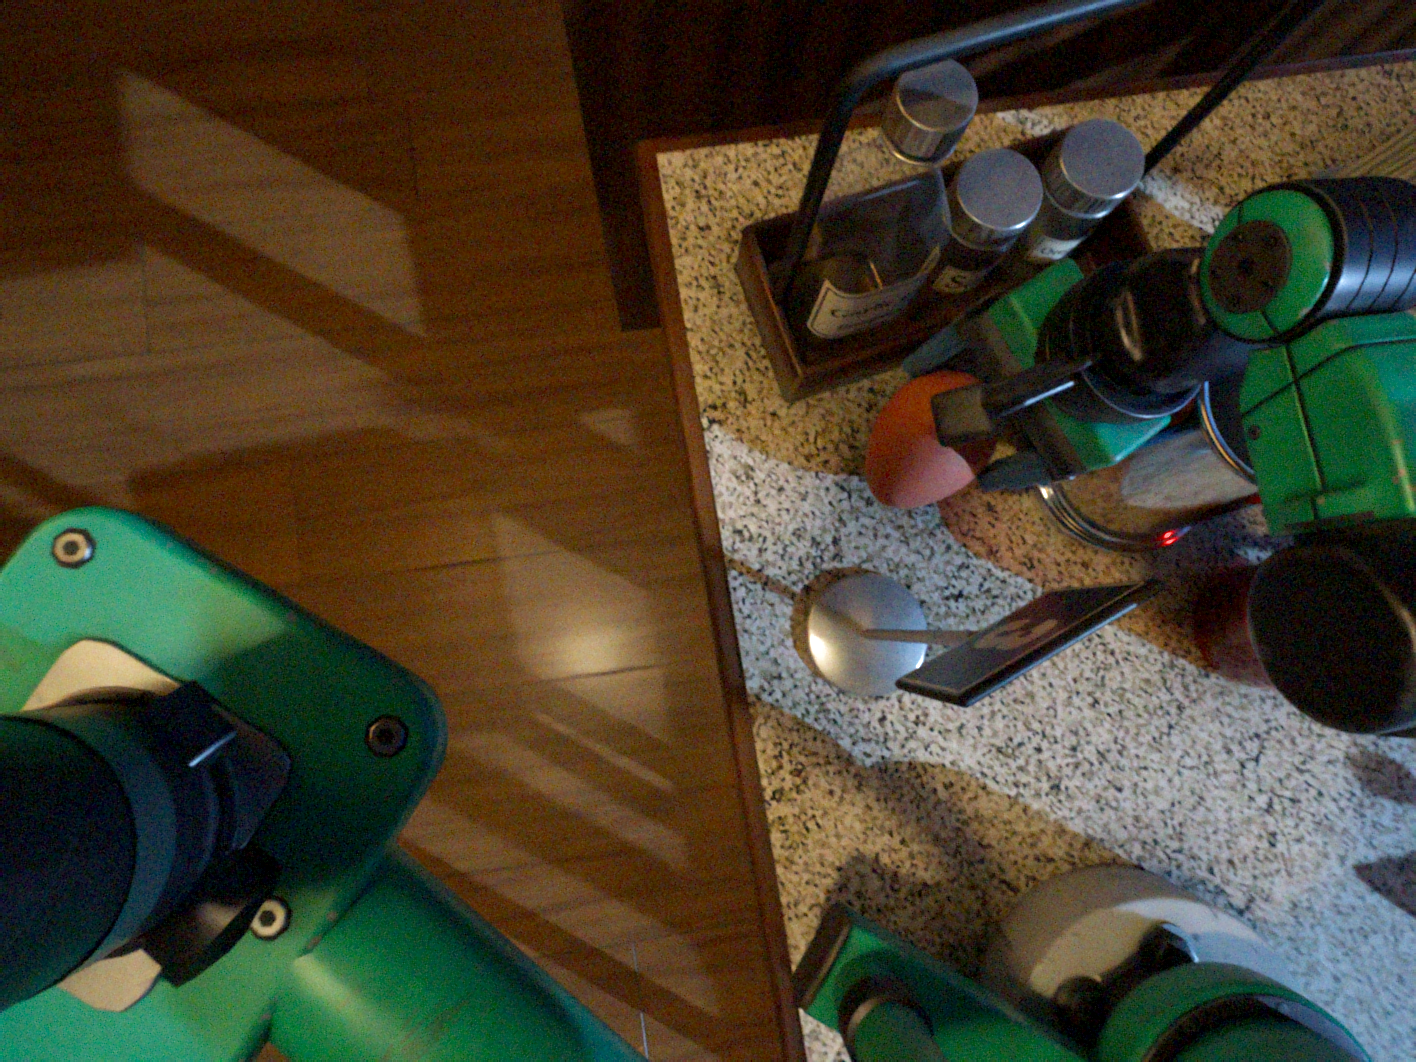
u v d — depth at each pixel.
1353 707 0.187
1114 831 0.399
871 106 0.727
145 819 0.079
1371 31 0.722
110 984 0.089
